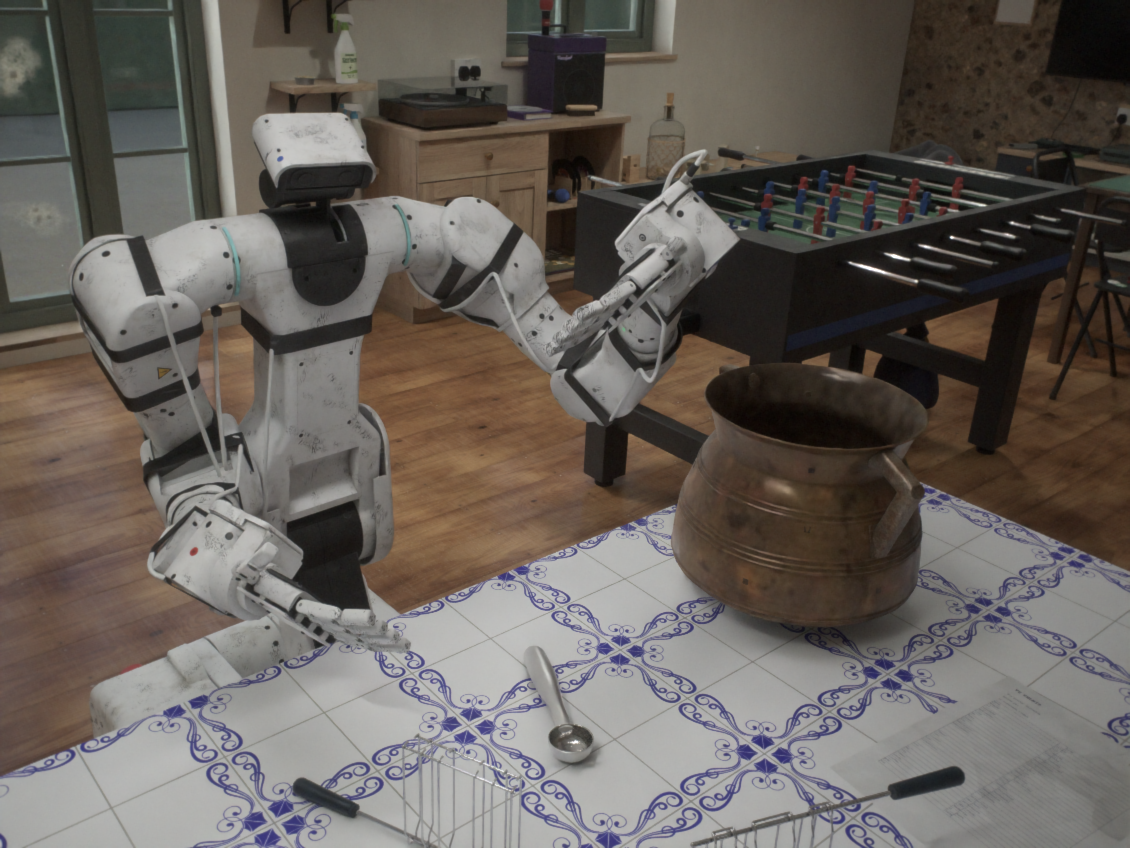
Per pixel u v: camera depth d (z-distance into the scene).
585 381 1.423
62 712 2.235
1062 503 3.286
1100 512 3.242
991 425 3.522
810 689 1.202
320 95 4.394
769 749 1.108
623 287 1.025
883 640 1.294
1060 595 1.405
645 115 5.618
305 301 1.334
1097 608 1.380
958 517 1.591
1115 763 1.113
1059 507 3.261
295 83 4.201
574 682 1.195
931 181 3.570
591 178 3.346
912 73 6.915
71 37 3.865
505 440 3.542
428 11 4.588
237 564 0.977
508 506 3.124
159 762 1.057
